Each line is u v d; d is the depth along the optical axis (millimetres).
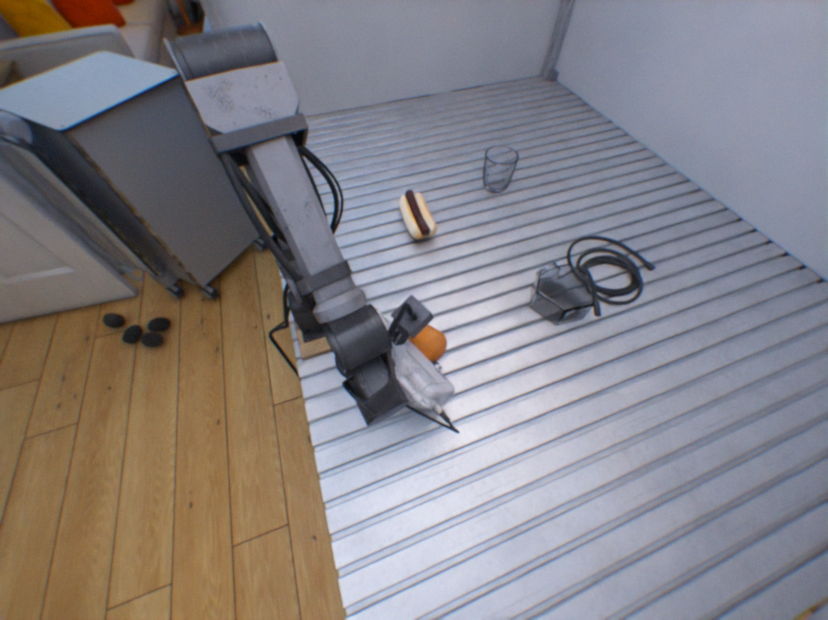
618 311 668
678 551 451
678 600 423
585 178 908
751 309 685
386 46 1014
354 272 728
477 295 688
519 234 787
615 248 763
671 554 449
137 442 1333
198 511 1203
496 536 460
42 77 1180
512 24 1089
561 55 1184
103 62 1251
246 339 1594
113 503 1216
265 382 1475
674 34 841
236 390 1454
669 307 673
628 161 953
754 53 713
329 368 600
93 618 1043
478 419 548
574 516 473
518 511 476
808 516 474
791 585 431
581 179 906
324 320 330
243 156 321
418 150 980
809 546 454
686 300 683
